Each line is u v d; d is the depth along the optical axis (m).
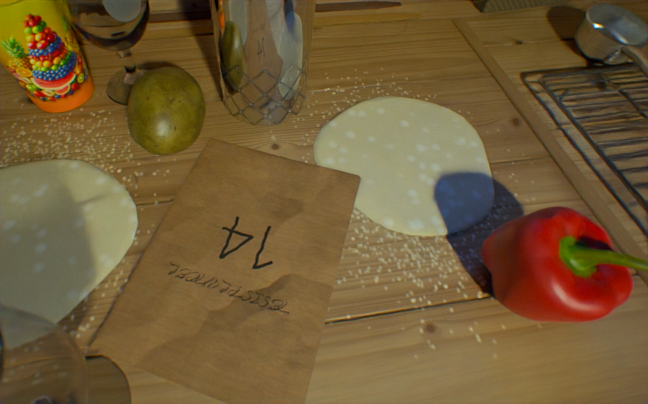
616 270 0.248
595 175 0.396
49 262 0.305
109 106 0.414
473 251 0.319
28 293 0.290
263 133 0.394
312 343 0.273
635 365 0.270
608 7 0.516
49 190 0.346
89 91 0.417
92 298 0.292
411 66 0.462
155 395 0.255
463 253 0.318
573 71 0.463
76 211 0.333
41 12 0.325
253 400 0.252
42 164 0.363
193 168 0.363
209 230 0.326
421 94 0.433
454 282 0.304
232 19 0.301
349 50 0.478
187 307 0.287
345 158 0.372
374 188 0.352
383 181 0.357
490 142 0.392
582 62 0.507
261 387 0.257
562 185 0.361
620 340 0.280
